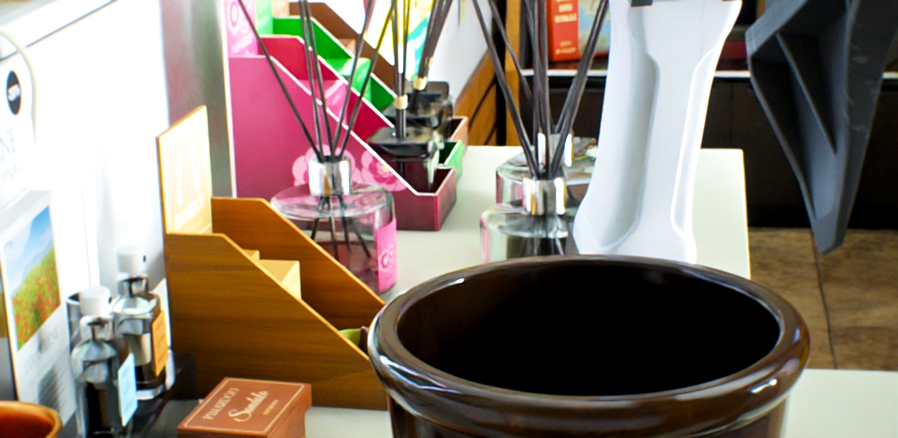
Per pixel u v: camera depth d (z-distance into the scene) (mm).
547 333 886
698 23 912
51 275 1068
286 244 1285
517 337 882
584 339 888
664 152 962
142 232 1563
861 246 3953
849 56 573
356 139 1597
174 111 1652
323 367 1210
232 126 1614
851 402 1205
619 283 878
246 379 1168
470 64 3751
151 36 1578
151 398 1126
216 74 1792
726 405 712
